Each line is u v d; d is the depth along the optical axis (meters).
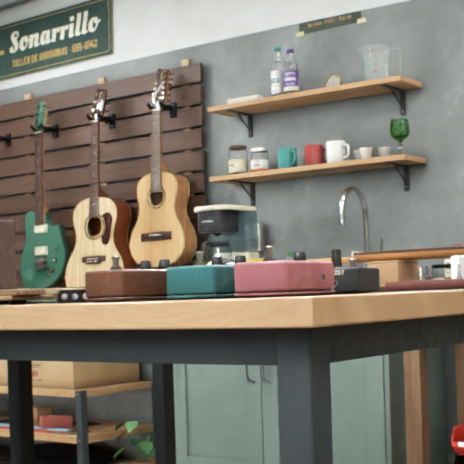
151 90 4.742
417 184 3.961
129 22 4.887
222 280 1.141
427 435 3.409
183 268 1.149
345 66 4.166
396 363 3.553
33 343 1.256
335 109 4.191
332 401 3.644
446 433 3.860
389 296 1.085
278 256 4.343
